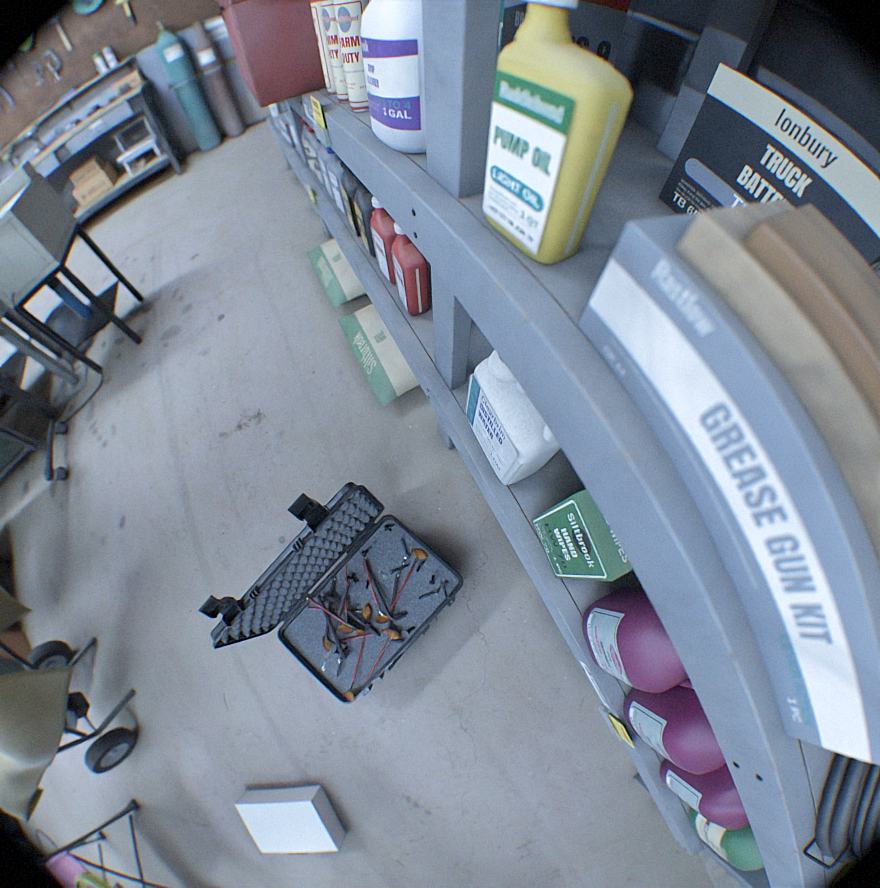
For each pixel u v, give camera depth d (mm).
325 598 878
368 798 784
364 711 896
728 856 270
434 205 332
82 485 1114
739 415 161
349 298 1304
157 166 1806
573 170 199
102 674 849
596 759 825
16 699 308
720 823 290
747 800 180
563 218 242
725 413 171
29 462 1144
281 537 1075
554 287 291
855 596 102
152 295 1478
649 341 208
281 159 1928
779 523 152
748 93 165
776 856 120
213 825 679
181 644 933
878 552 100
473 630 988
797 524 139
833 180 146
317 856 677
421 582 918
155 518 1081
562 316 279
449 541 1080
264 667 929
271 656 943
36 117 844
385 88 290
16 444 855
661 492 229
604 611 544
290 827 654
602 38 261
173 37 1062
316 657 841
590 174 205
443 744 862
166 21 942
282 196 1725
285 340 1334
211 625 965
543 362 289
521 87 169
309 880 626
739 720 187
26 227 567
